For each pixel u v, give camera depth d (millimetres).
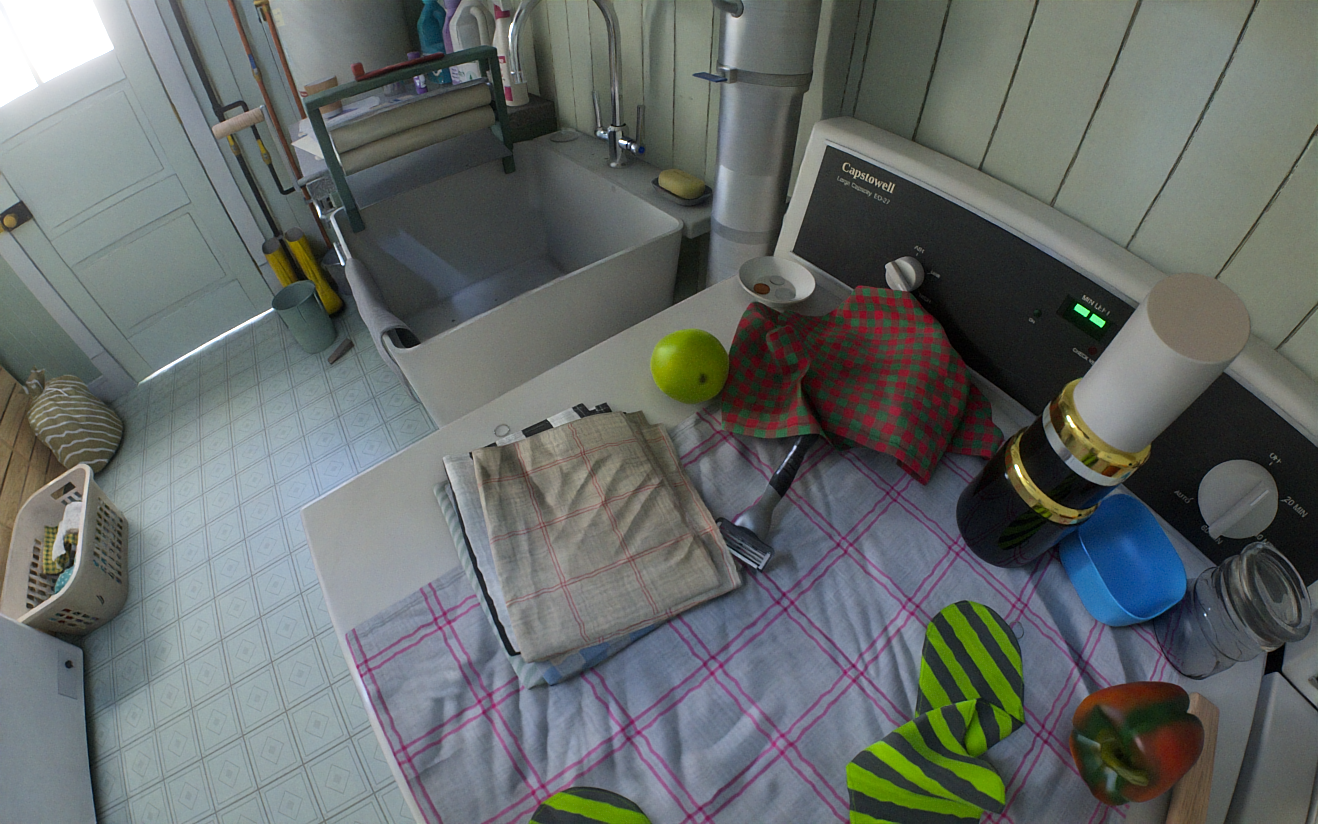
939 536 337
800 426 365
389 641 296
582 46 900
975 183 387
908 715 256
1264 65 185
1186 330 164
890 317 460
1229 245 268
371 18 1256
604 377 460
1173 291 174
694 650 295
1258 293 259
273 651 1058
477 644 298
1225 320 154
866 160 447
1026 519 266
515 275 1199
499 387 718
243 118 645
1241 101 213
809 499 367
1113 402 202
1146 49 257
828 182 492
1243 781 175
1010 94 379
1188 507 285
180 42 1195
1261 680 222
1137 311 188
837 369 428
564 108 1080
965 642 281
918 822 210
